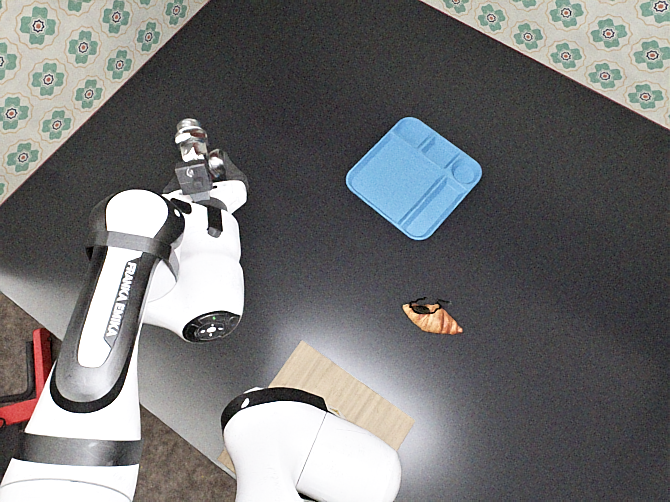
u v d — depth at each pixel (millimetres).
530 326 1075
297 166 1207
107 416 421
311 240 1140
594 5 1106
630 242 1144
